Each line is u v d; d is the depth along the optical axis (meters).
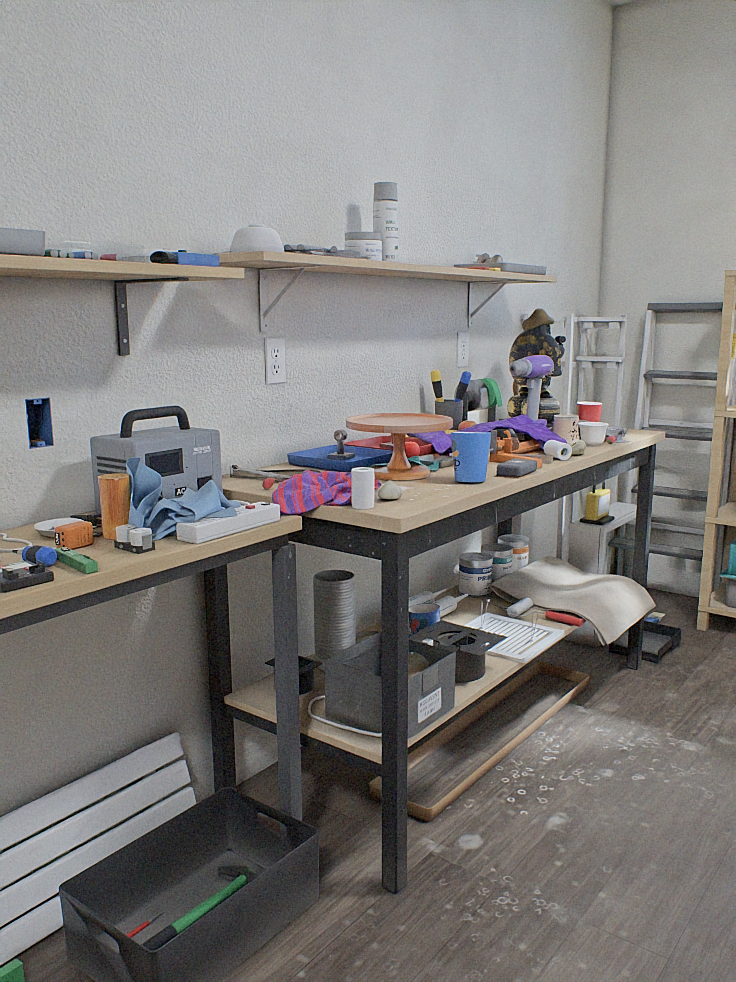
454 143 2.593
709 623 3.289
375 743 1.769
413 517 1.581
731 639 3.124
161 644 1.896
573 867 1.828
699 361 3.430
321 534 1.713
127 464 1.504
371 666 2.005
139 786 1.819
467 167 2.668
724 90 3.202
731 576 3.131
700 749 2.327
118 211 1.667
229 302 1.933
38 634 1.641
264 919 1.590
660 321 3.498
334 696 1.858
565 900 1.724
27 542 1.445
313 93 2.068
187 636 1.957
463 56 2.573
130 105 1.658
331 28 2.090
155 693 1.900
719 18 3.169
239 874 1.772
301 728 1.847
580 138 3.297
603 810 2.041
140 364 1.756
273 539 1.624
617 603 2.626
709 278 3.352
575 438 2.314
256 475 1.918
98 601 1.316
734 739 2.381
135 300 1.726
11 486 1.557
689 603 3.521
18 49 1.463
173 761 1.969
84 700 1.747
